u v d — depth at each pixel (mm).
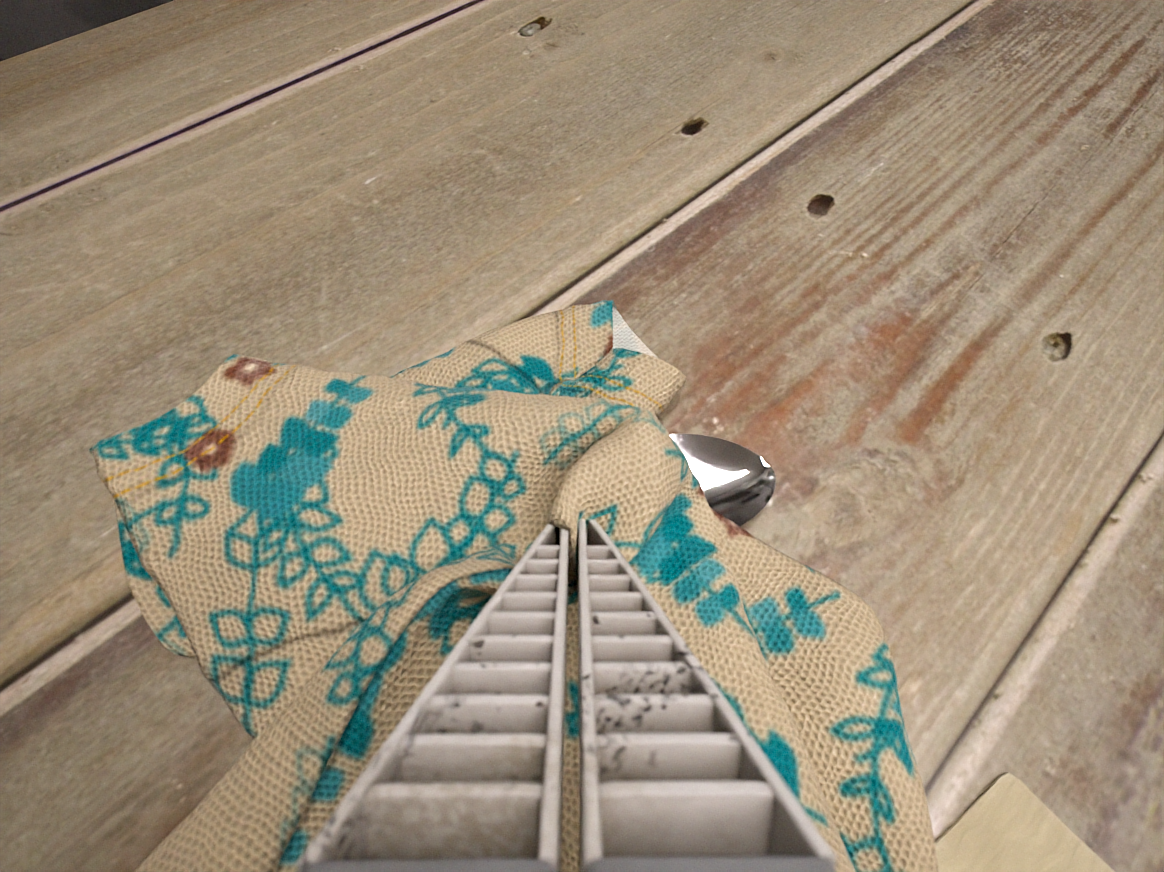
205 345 224
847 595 174
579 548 142
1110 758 169
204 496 169
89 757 161
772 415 218
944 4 352
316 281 240
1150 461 214
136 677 170
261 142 277
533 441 170
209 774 160
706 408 218
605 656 102
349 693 142
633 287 244
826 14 344
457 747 77
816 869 60
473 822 69
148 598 174
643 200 268
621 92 304
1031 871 155
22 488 195
